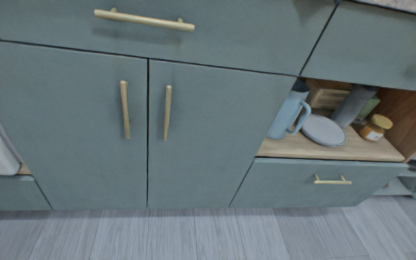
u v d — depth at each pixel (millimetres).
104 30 364
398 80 502
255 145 614
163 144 573
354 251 935
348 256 914
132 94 456
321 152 729
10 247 728
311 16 382
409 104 787
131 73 423
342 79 484
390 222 1079
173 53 403
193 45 397
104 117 491
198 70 433
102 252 765
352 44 427
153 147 577
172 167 647
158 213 902
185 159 627
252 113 528
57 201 713
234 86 468
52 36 362
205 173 686
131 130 527
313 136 753
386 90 871
